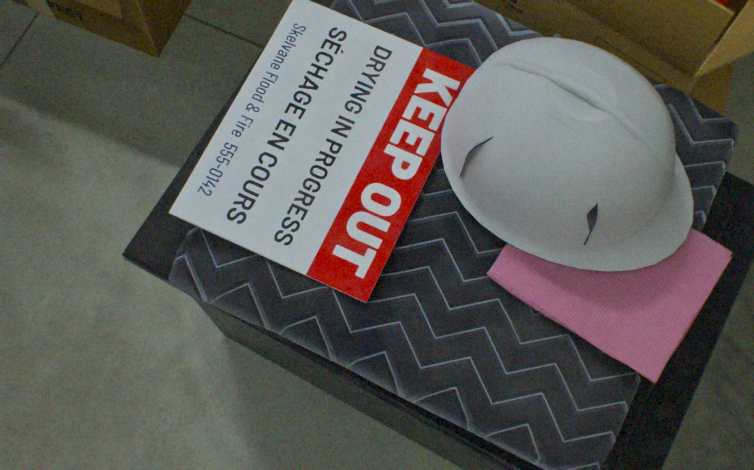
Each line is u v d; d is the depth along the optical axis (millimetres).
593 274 1002
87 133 1632
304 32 1099
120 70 1676
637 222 963
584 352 991
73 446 1451
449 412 990
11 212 1579
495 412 972
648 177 922
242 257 1018
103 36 1693
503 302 1000
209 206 1022
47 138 1627
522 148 920
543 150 909
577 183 914
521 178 931
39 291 1534
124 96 1658
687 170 1075
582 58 932
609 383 987
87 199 1591
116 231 1572
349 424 1472
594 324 983
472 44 1115
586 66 923
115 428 1462
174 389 1485
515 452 999
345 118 1062
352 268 1002
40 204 1585
